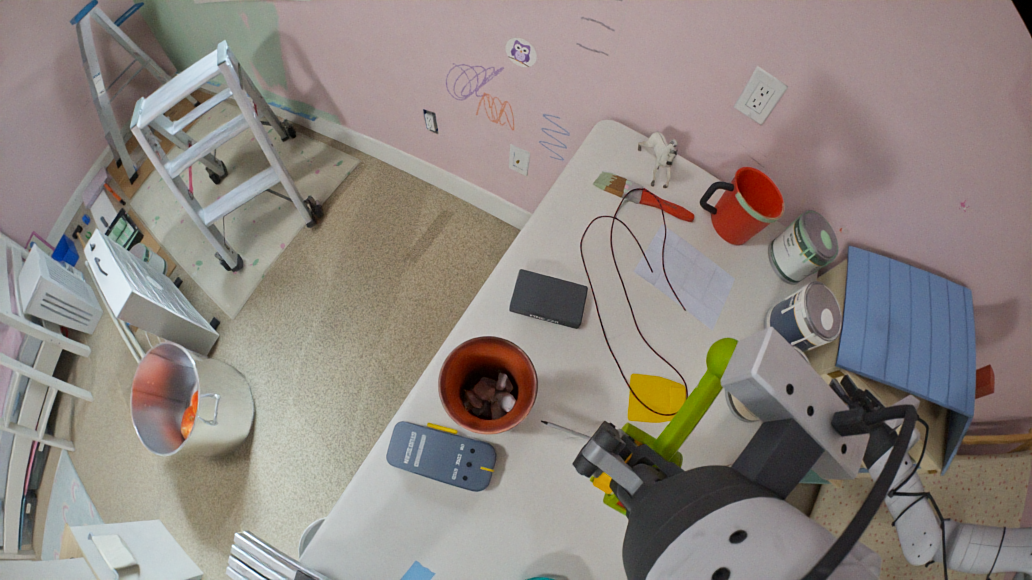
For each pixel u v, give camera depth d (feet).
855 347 1.569
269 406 4.213
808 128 1.593
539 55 2.464
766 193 1.888
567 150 3.243
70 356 4.420
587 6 1.878
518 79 2.799
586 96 2.584
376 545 1.618
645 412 1.798
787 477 0.378
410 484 1.721
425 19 2.631
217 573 3.451
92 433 3.976
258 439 4.078
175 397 3.889
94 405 4.138
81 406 4.118
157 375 3.524
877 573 0.218
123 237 5.068
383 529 1.646
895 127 1.068
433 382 1.881
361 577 1.558
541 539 1.622
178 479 3.854
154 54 5.513
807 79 1.348
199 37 4.499
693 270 2.051
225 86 5.849
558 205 2.196
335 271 4.771
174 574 2.953
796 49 1.252
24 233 4.196
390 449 1.683
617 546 1.592
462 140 3.984
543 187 3.934
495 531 1.641
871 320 1.562
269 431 4.114
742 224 1.888
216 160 5.044
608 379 1.866
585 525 1.636
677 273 2.046
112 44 4.205
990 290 0.881
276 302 4.652
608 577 1.539
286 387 4.291
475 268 4.738
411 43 2.978
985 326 1.030
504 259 2.088
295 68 4.251
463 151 4.160
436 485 1.719
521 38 2.396
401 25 2.808
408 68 3.326
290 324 4.550
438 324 4.517
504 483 1.717
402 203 5.077
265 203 5.184
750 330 1.926
